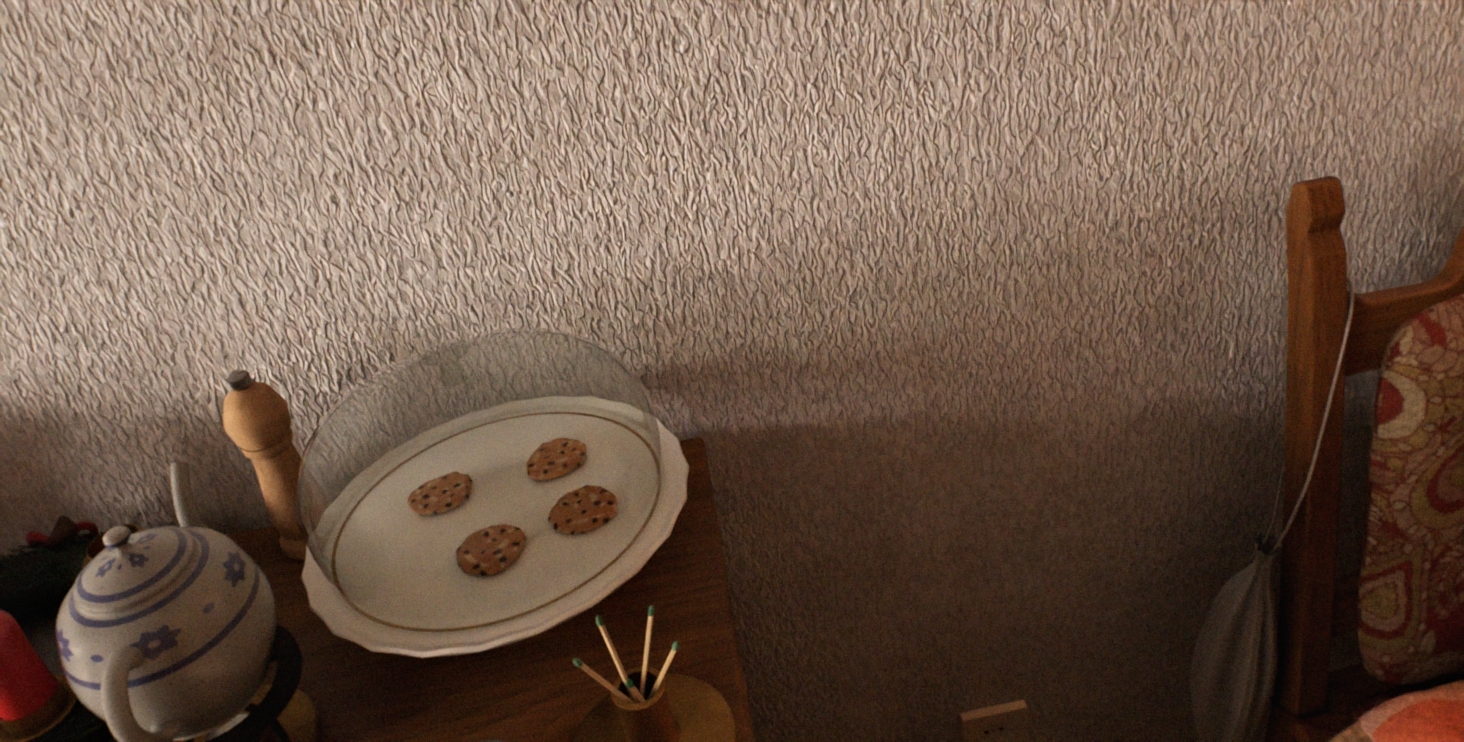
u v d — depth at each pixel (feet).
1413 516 3.003
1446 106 3.138
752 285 3.193
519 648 2.689
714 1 2.786
